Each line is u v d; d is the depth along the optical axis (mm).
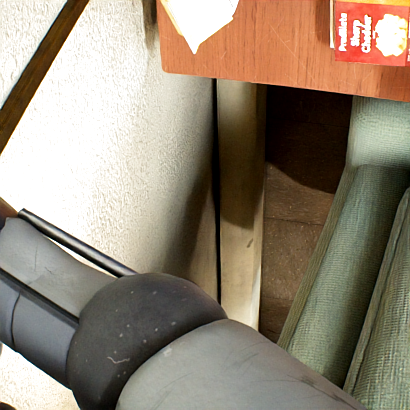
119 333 95
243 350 90
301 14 780
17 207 606
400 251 788
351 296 796
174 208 1199
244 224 1586
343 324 773
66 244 114
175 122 1124
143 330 94
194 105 1242
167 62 862
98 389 94
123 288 99
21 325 102
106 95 791
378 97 833
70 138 705
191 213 1343
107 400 94
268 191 1807
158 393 87
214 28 686
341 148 1666
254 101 1363
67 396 791
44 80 624
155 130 1014
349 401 87
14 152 586
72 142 712
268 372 87
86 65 718
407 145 891
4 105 551
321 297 798
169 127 1091
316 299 798
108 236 868
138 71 895
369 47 742
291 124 1650
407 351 694
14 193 597
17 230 111
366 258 829
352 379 702
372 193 893
